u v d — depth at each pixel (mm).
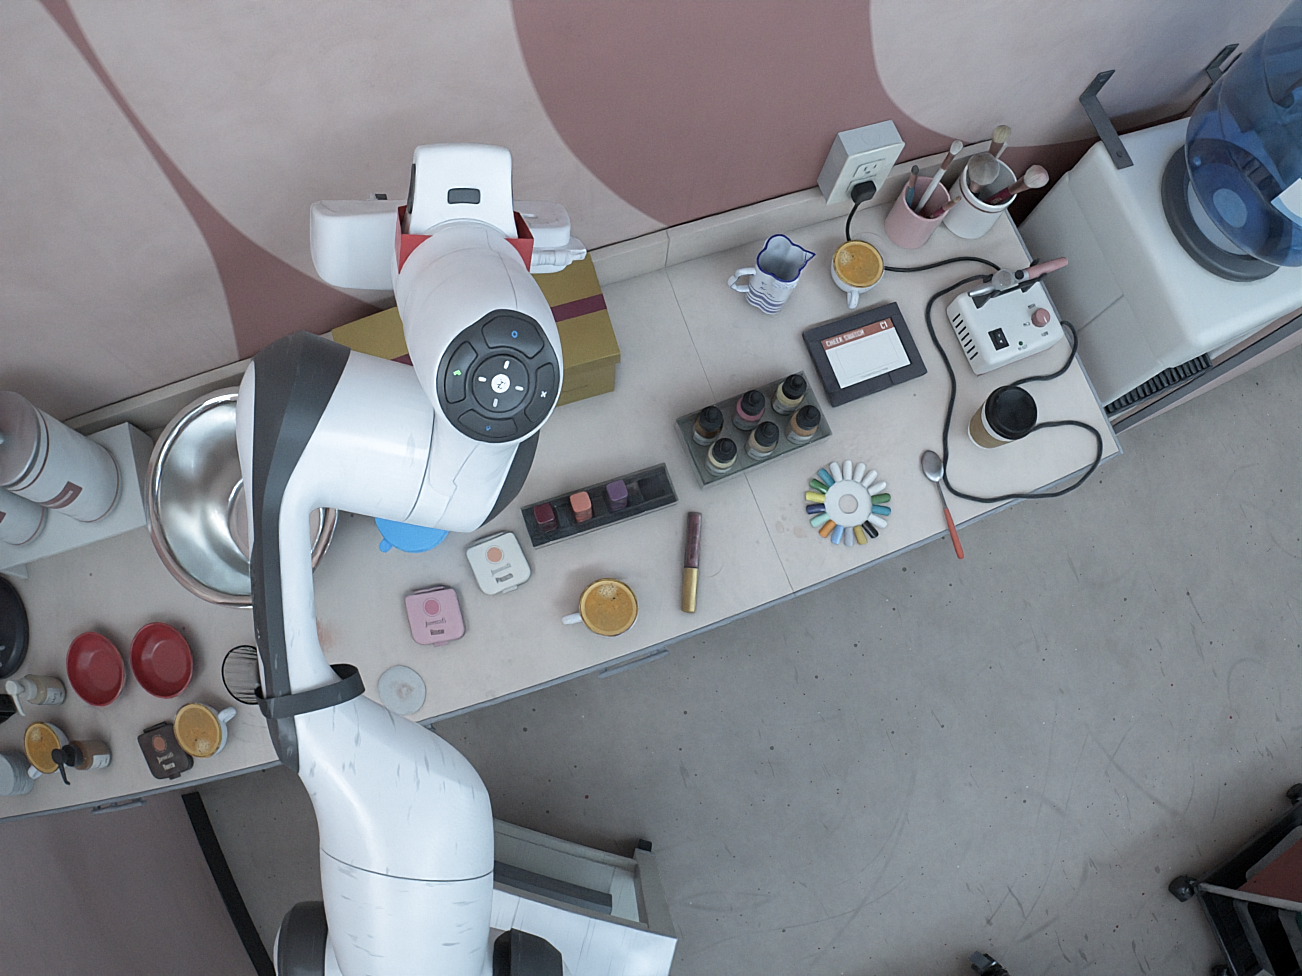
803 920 1642
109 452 886
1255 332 1481
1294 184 1005
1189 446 2228
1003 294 1210
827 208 1263
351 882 424
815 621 1892
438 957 425
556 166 920
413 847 440
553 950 543
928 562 1989
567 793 1650
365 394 507
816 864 1695
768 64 911
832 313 1254
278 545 464
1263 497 2221
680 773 1715
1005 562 2024
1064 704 1927
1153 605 2056
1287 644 2086
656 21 774
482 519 555
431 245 564
